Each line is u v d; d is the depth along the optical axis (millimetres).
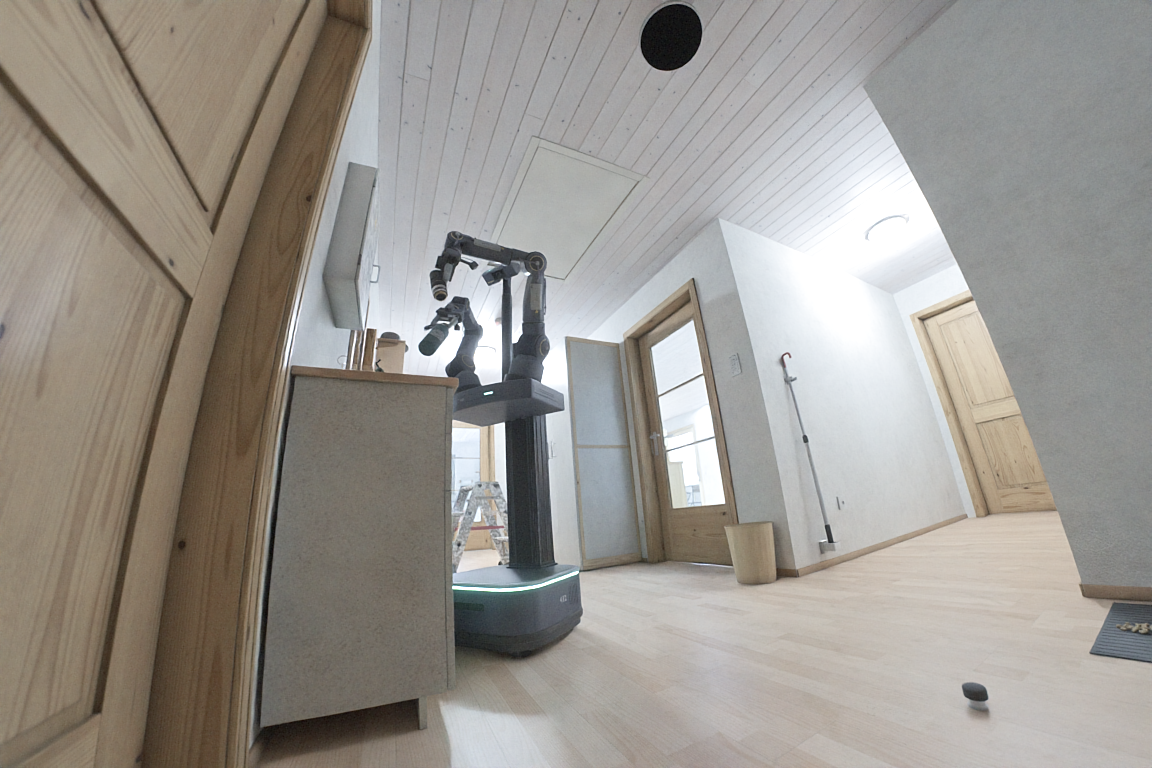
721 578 2156
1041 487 2755
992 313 1274
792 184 2361
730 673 927
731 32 1491
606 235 2775
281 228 811
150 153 441
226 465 640
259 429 682
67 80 309
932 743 545
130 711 450
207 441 637
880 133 1985
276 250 792
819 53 1574
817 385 2553
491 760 642
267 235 792
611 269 3191
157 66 427
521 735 723
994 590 1207
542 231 2679
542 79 1653
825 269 3216
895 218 2663
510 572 1456
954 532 2502
